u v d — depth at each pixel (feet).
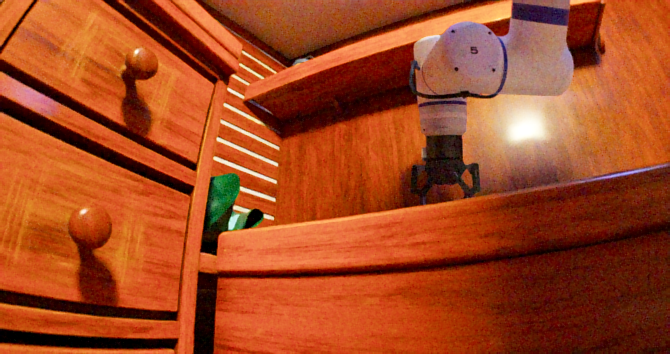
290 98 3.289
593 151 2.049
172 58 0.829
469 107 2.699
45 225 0.466
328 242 0.713
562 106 2.280
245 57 3.477
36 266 0.433
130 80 0.686
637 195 0.437
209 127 0.946
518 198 0.552
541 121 2.337
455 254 0.576
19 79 0.457
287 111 3.516
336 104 3.298
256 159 3.275
